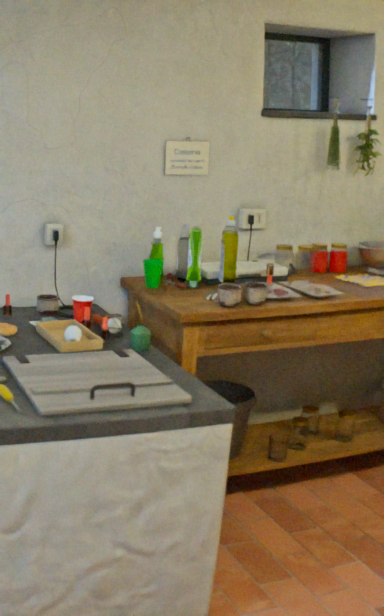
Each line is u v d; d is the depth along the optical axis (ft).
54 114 10.474
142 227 10.898
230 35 10.937
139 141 10.778
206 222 11.111
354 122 11.531
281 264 11.444
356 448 10.199
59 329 9.491
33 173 10.486
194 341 9.157
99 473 6.774
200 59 10.866
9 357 8.241
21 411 6.927
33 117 10.416
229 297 9.171
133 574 6.965
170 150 10.853
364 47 11.768
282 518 9.425
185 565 7.083
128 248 10.879
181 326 9.181
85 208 10.689
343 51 12.306
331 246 11.273
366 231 11.753
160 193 10.916
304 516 9.440
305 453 10.140
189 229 11.061
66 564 6.798
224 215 11.164
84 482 6.751
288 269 11.479
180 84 10.833
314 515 9.442
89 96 10.558
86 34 10.473
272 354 11.568
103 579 6.900
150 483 6.898
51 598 6.802
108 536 6.861
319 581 7.905
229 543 8.887
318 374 11.800
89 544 6.827
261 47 11.066
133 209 10.844
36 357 8.258
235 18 10.933
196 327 9.145
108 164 10.706
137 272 10.943
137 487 6.873
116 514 6.855
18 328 9.560
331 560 8.320
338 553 8.463
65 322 9.530
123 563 6.927
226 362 11.396
